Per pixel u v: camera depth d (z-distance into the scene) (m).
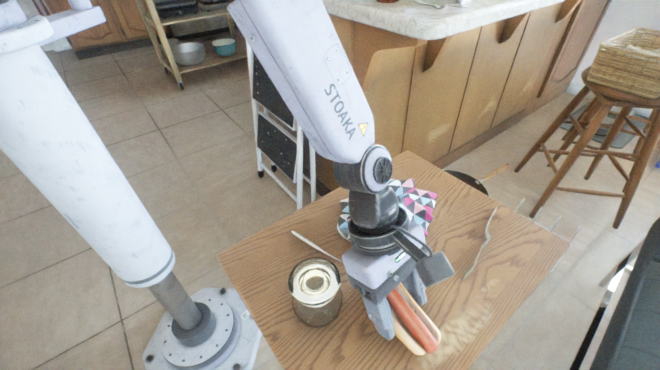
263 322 0.420
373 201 0.311
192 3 2.429
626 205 1.304
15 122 0.418
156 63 3.138
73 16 0.533
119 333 1.069
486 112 1.720
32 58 0.411
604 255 1.271
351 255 0.344
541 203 1.383
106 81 2.803
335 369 0.374
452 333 0.404
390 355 0.385
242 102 2.419
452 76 1.321
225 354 0.945
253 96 1.380
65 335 1.068
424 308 0.430
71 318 1.113
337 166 0.309
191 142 1.992
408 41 0.744
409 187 0.555
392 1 0.775
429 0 0.794
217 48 2.663
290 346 0.396
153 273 0.687
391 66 1.056
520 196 1.547
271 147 1.424
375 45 0.837
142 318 1.108
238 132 2.075
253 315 0.429
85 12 0.555
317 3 0.229
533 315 1.087
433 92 1.295
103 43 3.253
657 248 0.785
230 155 1.872
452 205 0.583
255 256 0.503
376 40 0.826
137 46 3.522
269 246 0.518
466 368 0.374
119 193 0.566
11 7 0.383
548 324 1.062
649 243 0.862
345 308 0.433
